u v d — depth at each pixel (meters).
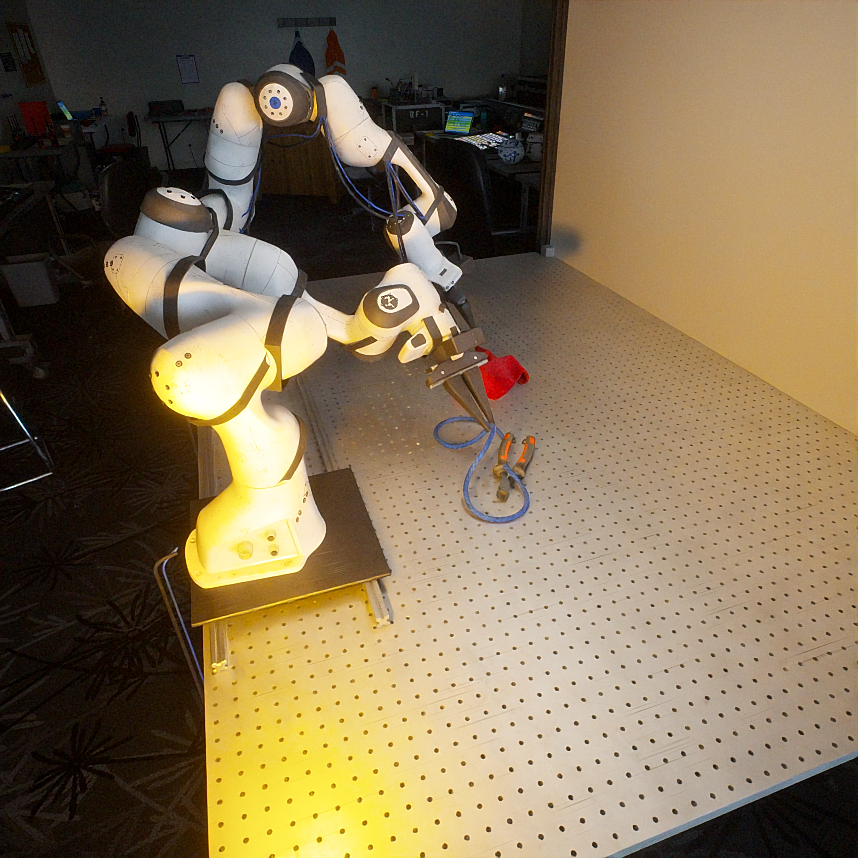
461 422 1.360
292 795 0.701
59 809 1.501
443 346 1.166
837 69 1.170
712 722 0.763
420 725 0.769
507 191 4.849
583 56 1.919
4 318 3.196
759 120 1.356
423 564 1.001
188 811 1.491
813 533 1.040
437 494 1.151
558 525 1.072
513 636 0.878
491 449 1.270
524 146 4.869
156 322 0.864
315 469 1.226
